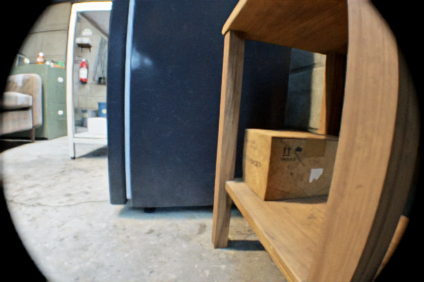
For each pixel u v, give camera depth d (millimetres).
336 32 319
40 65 1447
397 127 80
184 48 494
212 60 514
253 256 424
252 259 414
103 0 2676
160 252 419
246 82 544
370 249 92
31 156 1057
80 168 939
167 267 376
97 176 853
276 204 320
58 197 613
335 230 112
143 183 535
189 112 527
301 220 270
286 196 340
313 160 340
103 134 1187
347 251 101
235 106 392
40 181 721
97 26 1231
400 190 89
